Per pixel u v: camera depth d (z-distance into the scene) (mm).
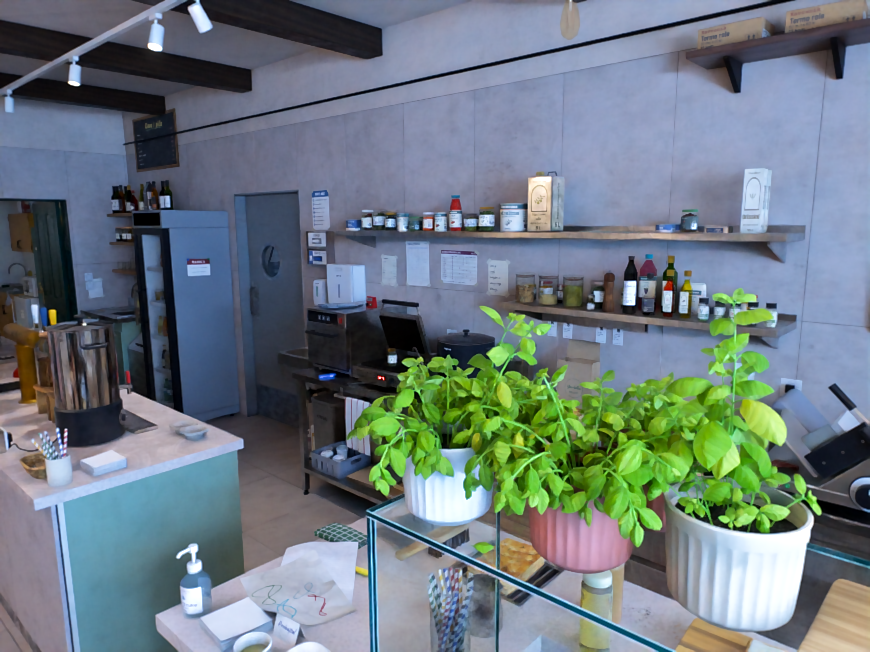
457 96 3746
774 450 2439
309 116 4717
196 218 5458
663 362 3095
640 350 3168
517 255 3602
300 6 3612
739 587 657
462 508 904
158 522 2467
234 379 5910
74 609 2266
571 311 3066
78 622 2282
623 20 3007
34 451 2577
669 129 2927
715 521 717
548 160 3384
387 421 832
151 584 2474
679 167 2920
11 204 9943
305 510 3993
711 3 2735
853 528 2017
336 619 1472
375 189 4334
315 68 4597
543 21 3295
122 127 6951
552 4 3247
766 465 707
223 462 2653
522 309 3262
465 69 3641
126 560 2389
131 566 2406
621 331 3209
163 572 2506
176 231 5339
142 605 2456
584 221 3285
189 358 5552
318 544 1773
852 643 631
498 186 3629
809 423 2351
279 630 1410
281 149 5014
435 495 899
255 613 1448
